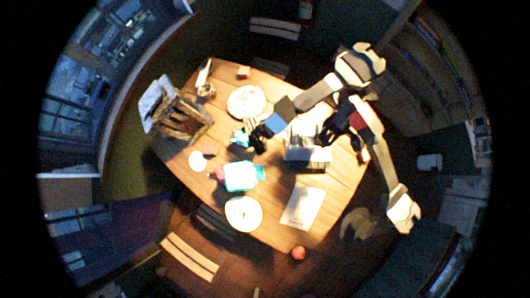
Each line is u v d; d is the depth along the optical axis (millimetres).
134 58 348
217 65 605
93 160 321
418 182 1029
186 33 403
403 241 852
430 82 345
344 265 1104
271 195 531
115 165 425
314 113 534
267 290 1179
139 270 804
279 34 596
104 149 324
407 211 155
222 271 1259
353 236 409
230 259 1262
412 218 143
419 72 369
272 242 516
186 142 589
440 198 858
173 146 597
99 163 331
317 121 531
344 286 1054
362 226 401
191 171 575
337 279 1089
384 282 663
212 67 596
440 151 685
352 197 1175
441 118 417
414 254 542
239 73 542
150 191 828
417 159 1043
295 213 514
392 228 164
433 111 534
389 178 191
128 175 550
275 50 1344
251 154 550
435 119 513
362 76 194
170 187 1106
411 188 1049
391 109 937
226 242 1281
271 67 885
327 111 529
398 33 317
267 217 527
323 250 1163
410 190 1050
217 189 556
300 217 511
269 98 559
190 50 516
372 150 206
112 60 935
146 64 330
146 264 977
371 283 836
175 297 1298
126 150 481
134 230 934
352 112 218
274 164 538
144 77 381
